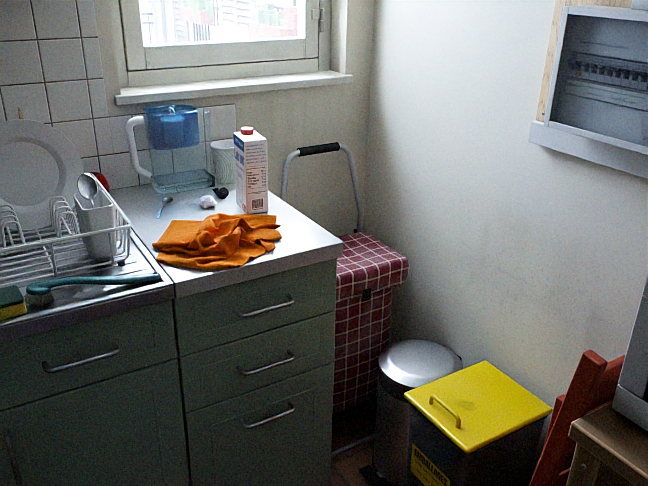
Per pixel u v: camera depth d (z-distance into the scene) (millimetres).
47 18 1450
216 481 1503
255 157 1482
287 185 1869
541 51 1407
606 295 1391
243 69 1853
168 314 1257
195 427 1406
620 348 1388
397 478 1855
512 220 1590
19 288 1195
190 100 1711
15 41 1434
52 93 1516
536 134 1430
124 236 1292
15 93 1474
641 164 1223
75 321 1137
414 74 1805
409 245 1999
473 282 1769
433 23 1692
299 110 1902
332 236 1428
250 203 1525
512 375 1708
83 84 1545
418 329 2052
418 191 1901
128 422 1305
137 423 1318
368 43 1941
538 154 1475
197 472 1461
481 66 1573
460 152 1705
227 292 1313
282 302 1401
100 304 1150
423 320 2017
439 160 1787
